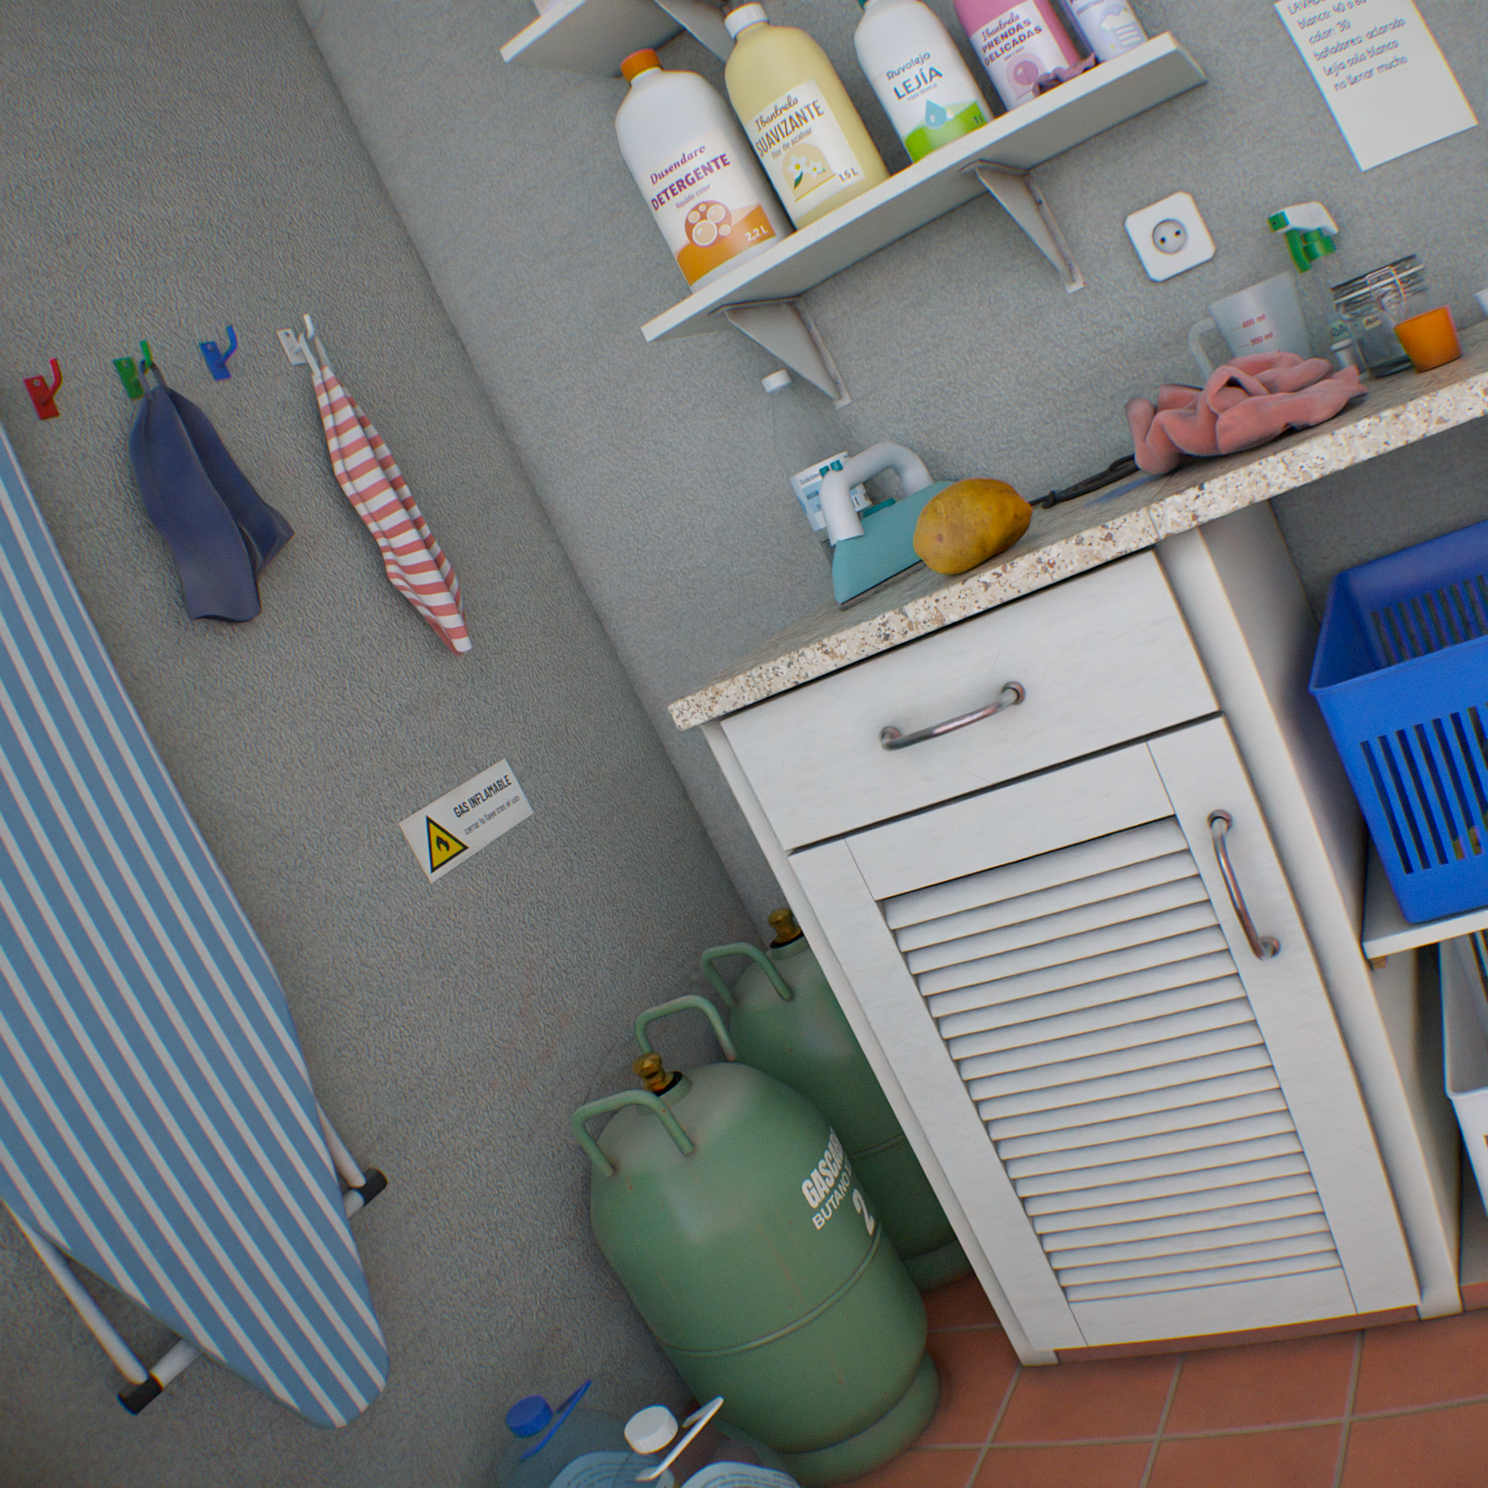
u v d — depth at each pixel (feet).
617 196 5.234
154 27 4.709
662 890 5.896
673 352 5.409
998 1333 4.962
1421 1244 3.707
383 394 5.340
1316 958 3.523
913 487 4.860
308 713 4.559
